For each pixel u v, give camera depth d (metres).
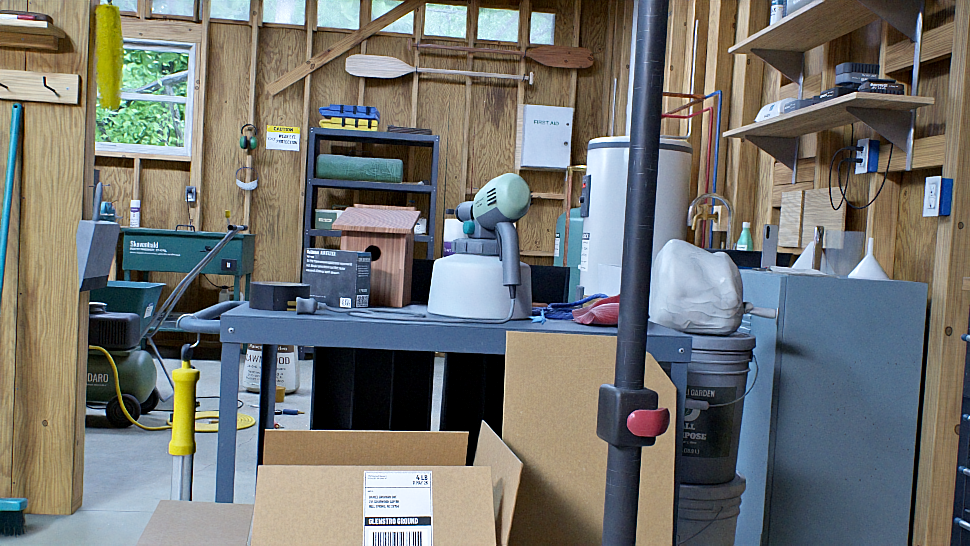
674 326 2.228
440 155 6.816
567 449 1.587
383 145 6.770
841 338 2.549
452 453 1.516
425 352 2.186
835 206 3.136
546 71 6.862
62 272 2.755
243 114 6.659
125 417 3.984
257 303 1.668
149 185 6.619
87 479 3.181
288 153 6.705
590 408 1.596
